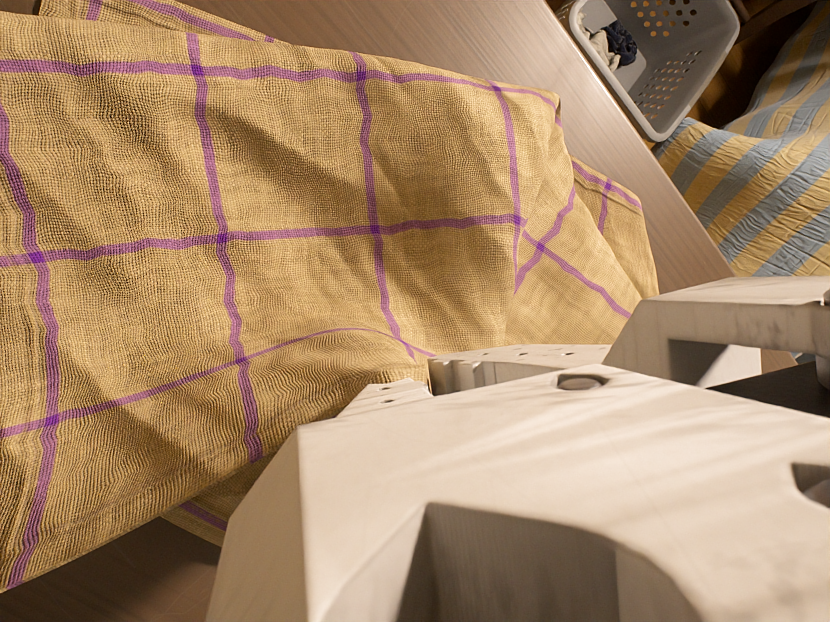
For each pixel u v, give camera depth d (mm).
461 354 102
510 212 142
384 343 108
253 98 127
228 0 138
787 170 856
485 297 139
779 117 1039
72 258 121
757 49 1469
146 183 124
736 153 921
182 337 126
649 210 204
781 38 1512
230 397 103
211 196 131
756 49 1467
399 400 70
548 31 181
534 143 148
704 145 966
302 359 107
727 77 1420
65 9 122
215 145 128
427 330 135
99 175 119
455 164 140
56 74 110
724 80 1416
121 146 119
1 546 86
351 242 144
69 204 118
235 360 118
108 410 111
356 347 106
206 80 122
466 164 140
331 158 139
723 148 938
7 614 123
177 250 130
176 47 120
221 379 111
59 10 122
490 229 140
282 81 129
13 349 116
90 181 119
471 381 88
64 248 120
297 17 146
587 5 1207
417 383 80
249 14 141
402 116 140
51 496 93
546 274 162
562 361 73
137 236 126
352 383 90
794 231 837
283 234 140
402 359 98
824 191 808
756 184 894
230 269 135
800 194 834
